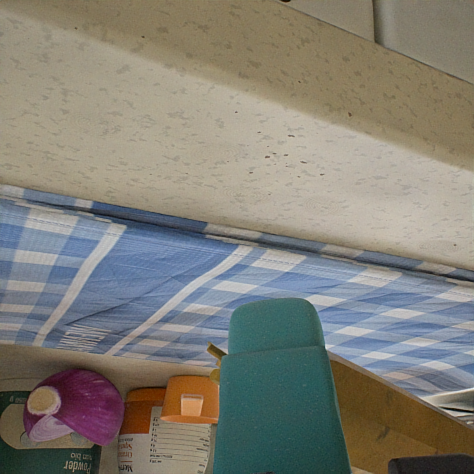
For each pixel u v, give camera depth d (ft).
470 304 0.951
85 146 0.633
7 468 1.690
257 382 0.410
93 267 0.900
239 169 0.661
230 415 0.386
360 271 0.850
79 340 1.298
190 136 0.607
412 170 0.648
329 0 0.870
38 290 1.002
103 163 0.662
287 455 0.347
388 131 0.599
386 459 0.499
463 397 1.789
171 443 1.763
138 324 1.167
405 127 0.609
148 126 0.595
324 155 0.628
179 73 0.522
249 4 0.573
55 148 0.639
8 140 0.629
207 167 0.660
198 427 1.819
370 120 0.590
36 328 1.227
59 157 0.655
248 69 0.542
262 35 0.566
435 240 0.803
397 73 0.635
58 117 0.588
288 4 0.829
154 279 0.935
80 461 1.758
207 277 0.909
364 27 0.883
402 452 0.501
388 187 0.682
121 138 0.616
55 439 1.737
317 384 0.400
